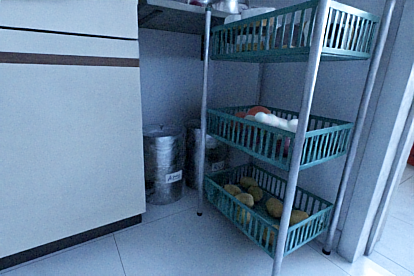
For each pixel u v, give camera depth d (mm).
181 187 981
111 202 685
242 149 628
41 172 562
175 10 664
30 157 541
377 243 760
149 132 908
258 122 568
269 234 577
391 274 642
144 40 971
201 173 830
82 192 630
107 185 664
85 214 652
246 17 562
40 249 669
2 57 467
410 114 573
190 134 1014
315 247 737
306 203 744
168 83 1085
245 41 568
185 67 1110
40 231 599
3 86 480
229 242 751
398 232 815
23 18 468
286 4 774
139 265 655
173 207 937
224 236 777
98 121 602
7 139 508
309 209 793
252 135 627
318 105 719
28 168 545
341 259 691
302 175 802
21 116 510
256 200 815
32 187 561
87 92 569
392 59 533
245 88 1003
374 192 601
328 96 687
